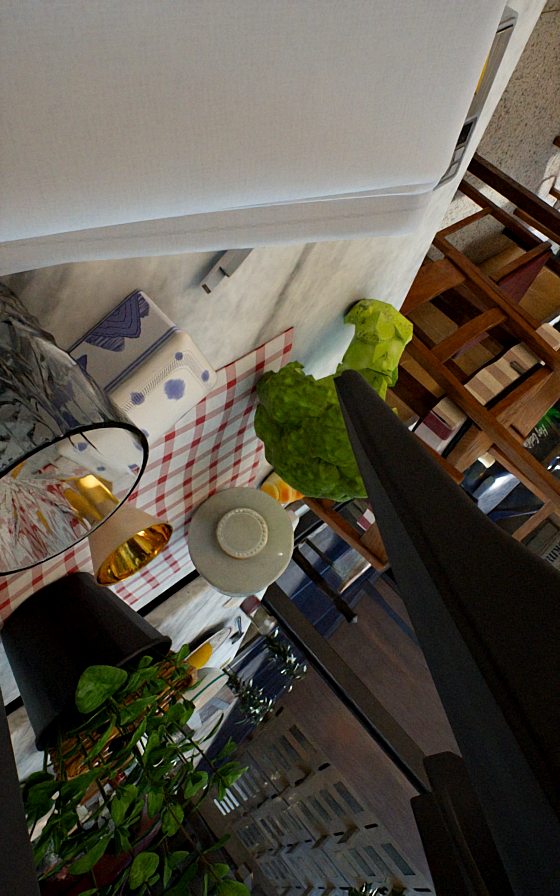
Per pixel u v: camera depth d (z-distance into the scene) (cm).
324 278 46.9
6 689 60.9
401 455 5.9
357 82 15.8
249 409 54.0
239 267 38.0
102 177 14.7
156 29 13.0
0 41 12.1
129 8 12.5
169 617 86.0
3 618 48.9
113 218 15.8
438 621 5.4
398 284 58.3
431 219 53.2
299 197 17.8
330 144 16.7
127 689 45.1
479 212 225.6
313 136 16.3
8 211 14.4
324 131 16.4
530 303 314.6
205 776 57.4
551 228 214.0
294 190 17.3
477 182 248.2
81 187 14.6
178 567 71.7
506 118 225.8
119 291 31.9
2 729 7.7
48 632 47.6
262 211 19.5
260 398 48.8
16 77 12.7
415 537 5.2
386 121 17.1
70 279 29.0
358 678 186.2
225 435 54.5
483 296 173.7
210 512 61.1
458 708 6.1
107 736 44.1
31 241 17.8
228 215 19.2
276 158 16.2
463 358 277.5
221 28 13.5
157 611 85.9
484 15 15.8
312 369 58.1
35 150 13.7
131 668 50.1
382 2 14.5
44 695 45.6
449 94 17.4
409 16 15.0
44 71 12.8
